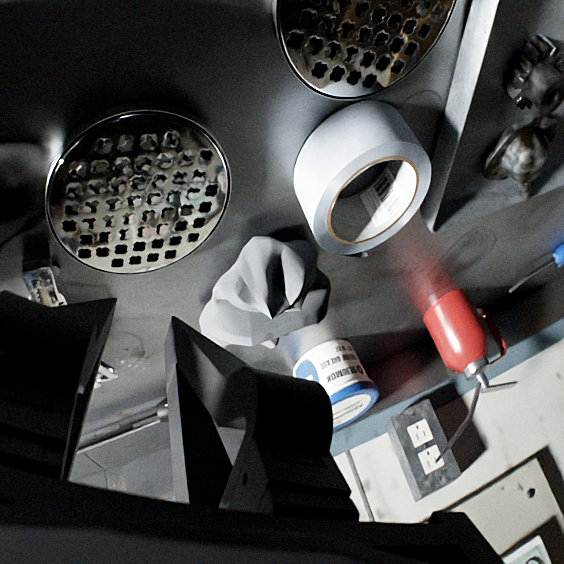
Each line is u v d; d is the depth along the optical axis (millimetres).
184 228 366
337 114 335
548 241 680
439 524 89
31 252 321
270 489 78
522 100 369
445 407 729
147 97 272
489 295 742
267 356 588
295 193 388
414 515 646
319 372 600
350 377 591
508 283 738
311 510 77
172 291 421
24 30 211
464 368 639
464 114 347
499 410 722
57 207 287
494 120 405
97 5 219
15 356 70
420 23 287
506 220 570
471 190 478
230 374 104
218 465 123
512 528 603
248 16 258
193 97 285
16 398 66
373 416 723
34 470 58
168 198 336
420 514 646
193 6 241
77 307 115
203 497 113
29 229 306
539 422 707
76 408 112
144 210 318
